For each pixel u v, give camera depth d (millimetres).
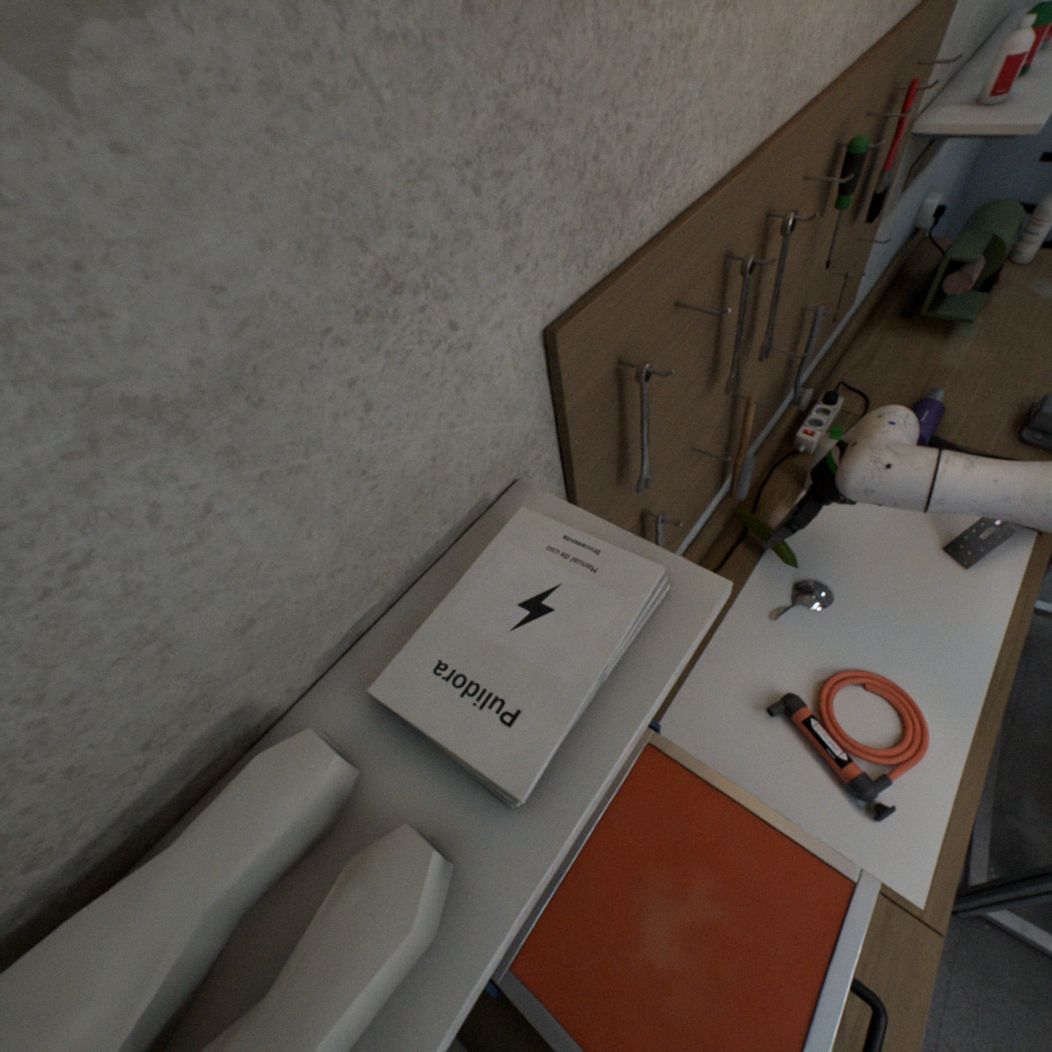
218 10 248
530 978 729
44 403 251
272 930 351
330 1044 287
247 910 359
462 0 332
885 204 1381
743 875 769
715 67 572
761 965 709
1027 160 2506
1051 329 1705
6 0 206
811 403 1641
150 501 302
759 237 806
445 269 399
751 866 775
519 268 459
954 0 1105
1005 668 1092
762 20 609
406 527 476
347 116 305
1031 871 1249
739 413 1091
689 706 1123
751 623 1220
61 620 292
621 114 484
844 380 1686
